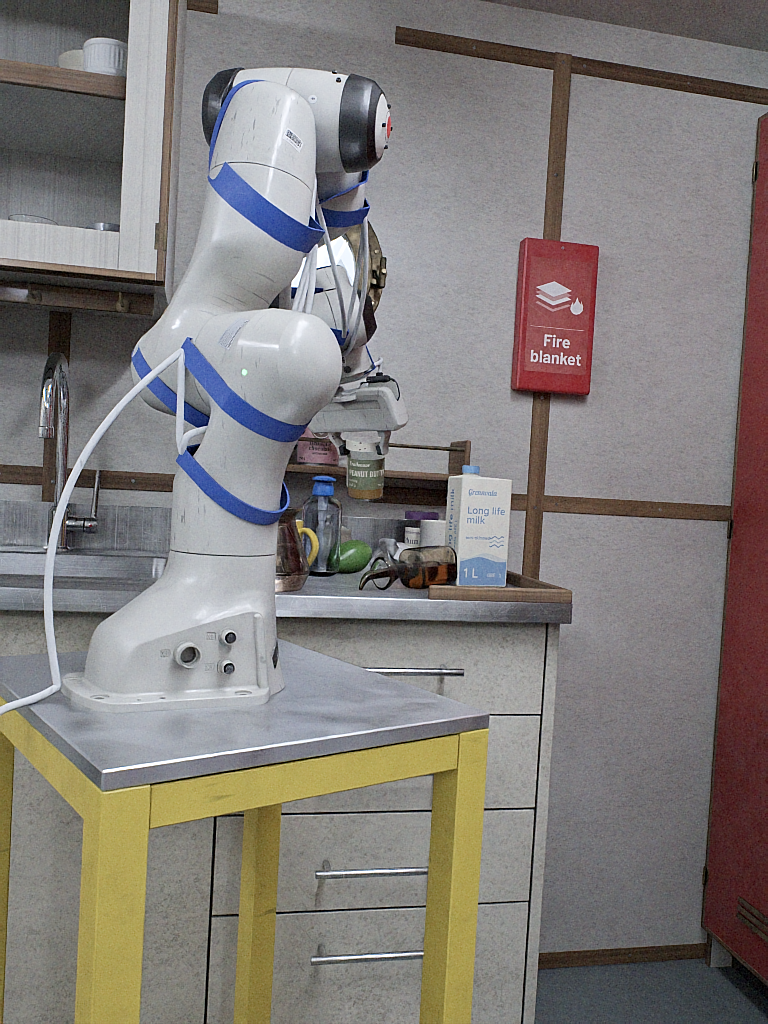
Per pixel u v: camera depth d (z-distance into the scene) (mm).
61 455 1629
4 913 978
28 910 1195
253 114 879
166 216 1392
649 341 1956
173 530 888
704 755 2033
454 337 1863
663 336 1963
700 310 1979
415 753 814
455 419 1872
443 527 1667
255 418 838
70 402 1633
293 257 900
